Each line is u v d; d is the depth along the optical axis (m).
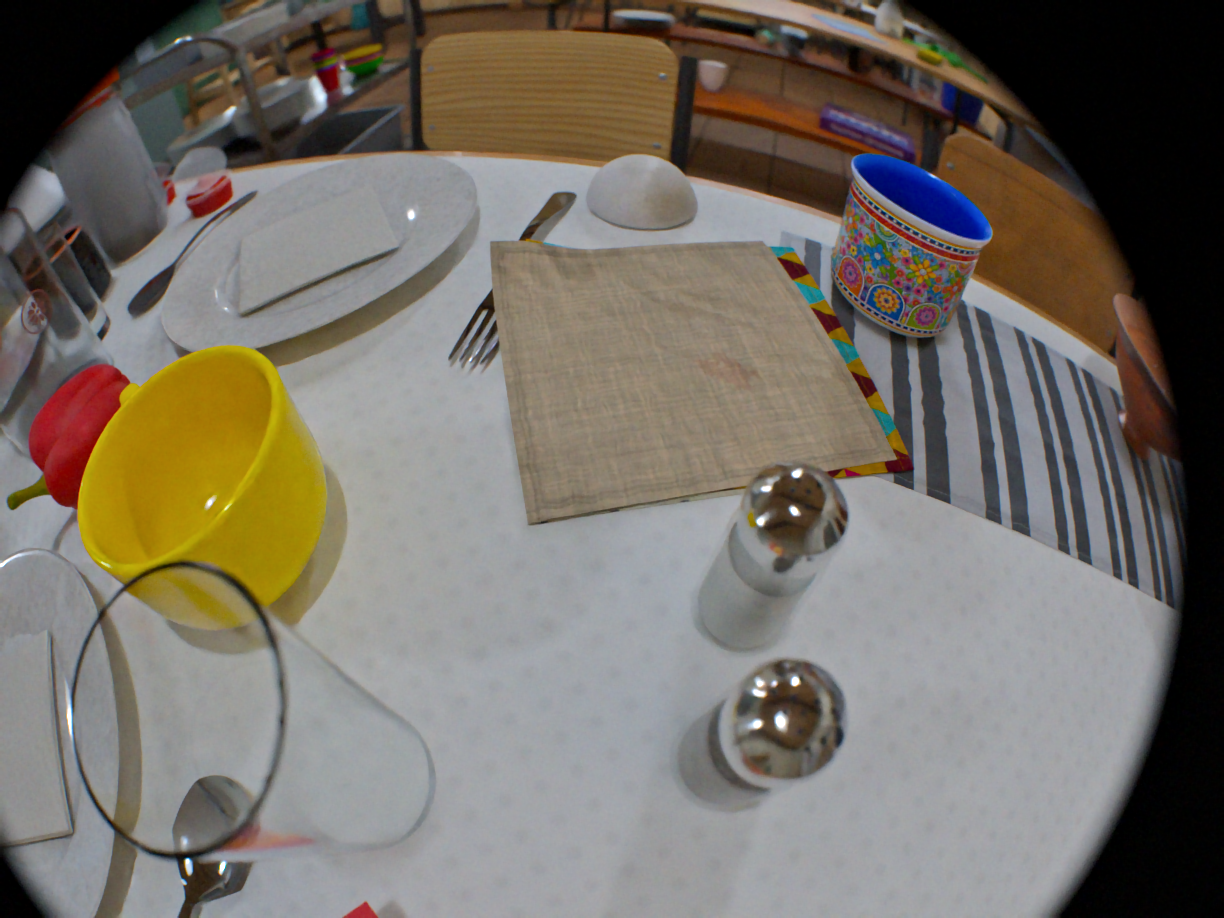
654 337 0.297
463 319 0.318
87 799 0.183
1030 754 0.180
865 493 0.250
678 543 0.244
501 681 0.221
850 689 0.208
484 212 0.376
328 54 1.085
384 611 0.238
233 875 0.178
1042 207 0.358
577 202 0.375
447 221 0.345
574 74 0.498
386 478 0.269
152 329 0.357
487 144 0.602
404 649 0.229
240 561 0.187
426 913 0.178
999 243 0.422
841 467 0.252
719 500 0.253
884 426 0.264
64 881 0.159
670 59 0.447
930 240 0.224
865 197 0.242
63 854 0.170
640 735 0.208
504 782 0.203
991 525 0.236
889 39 1.028
